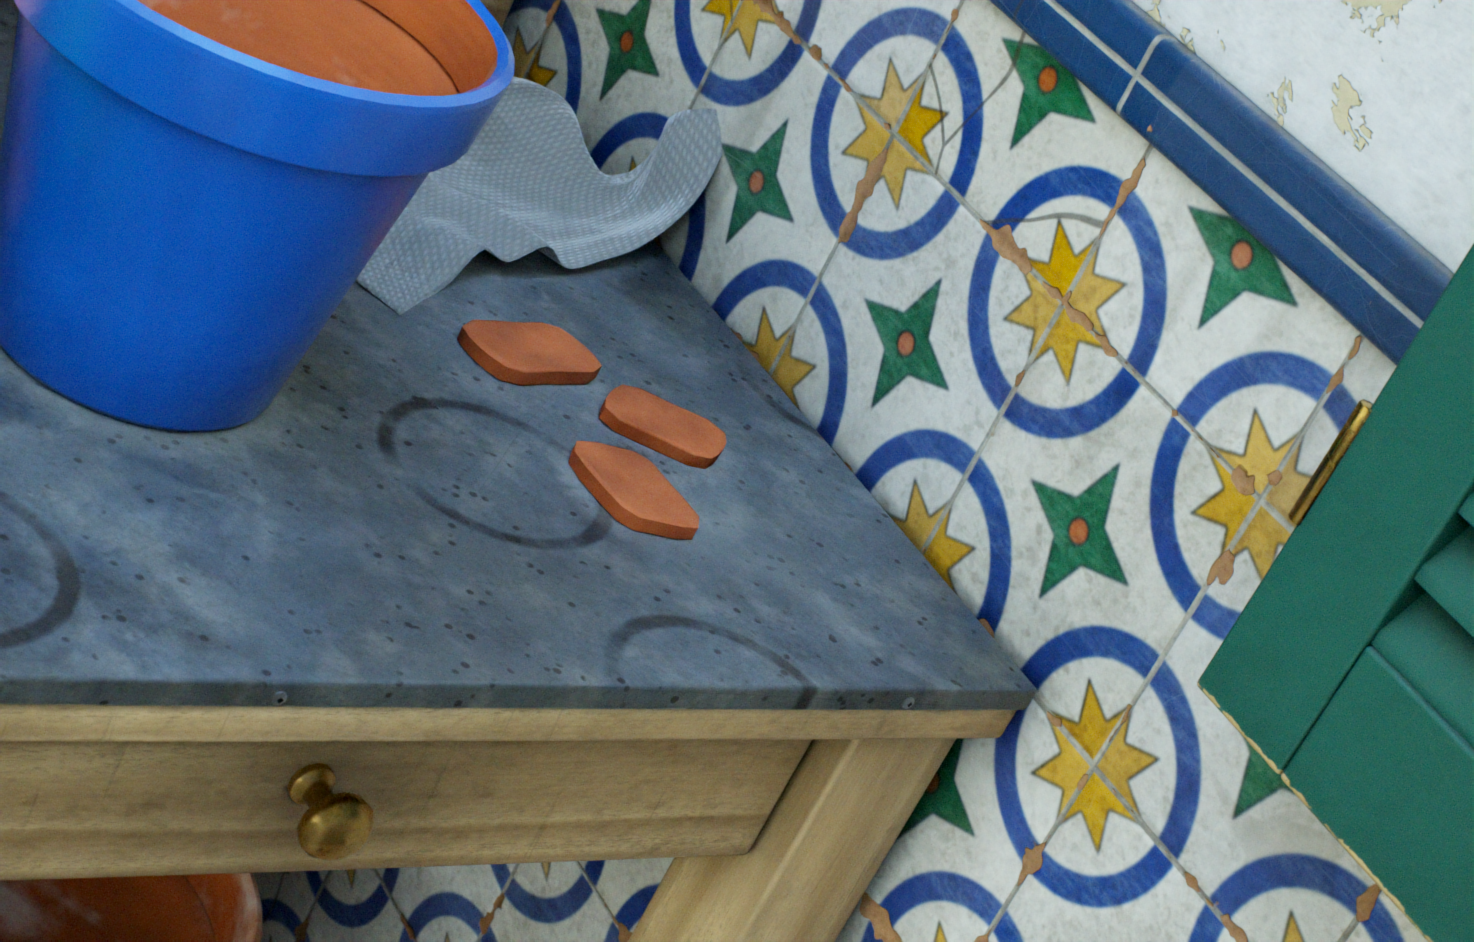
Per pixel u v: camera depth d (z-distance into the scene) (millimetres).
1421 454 884
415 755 1013
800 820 1145
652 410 1169
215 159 913
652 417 1164
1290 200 1041
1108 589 1114
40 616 868
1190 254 1089
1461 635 883
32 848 942
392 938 1525
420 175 972
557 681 971
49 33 905
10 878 946
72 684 850
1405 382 891
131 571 912
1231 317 1070
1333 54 1043
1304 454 1038
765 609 1082
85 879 1433
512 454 1099
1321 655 911
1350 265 1017
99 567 906
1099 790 1111
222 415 1003
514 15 1483
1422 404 885
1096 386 1126
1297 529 923
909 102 1226
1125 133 1121
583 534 1069
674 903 1209
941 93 1210
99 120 915
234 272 947
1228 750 1059
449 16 1030
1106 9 1124
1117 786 1103
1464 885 860
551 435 1127
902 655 1099
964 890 1169
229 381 989
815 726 1066
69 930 1441
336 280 983
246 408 1011
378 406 1084
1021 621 1152
